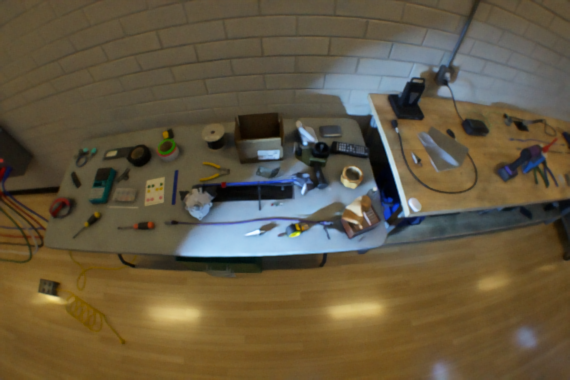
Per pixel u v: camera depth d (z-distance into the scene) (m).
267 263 1.689
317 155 1.196
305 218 1.063
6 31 0.598
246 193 1.121
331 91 1.234
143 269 1.646
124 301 1.519
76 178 1.159
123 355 1.323
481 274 1.582
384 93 1.240
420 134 1.086
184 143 1.276
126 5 0.718
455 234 1.509
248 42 0.963
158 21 0.815
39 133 1.246
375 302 1.540
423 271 1.629
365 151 1.205
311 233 1.030
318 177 1.121
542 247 1.640
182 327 1.457
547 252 1.610
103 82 1.031
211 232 1.032
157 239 1.012
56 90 0.993
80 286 1.544
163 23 0.828
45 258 1.632
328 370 1.329
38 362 1.174
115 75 1.010
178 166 1.202
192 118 1.352
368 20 0.870
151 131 1.330
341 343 1.415
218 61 1.037
